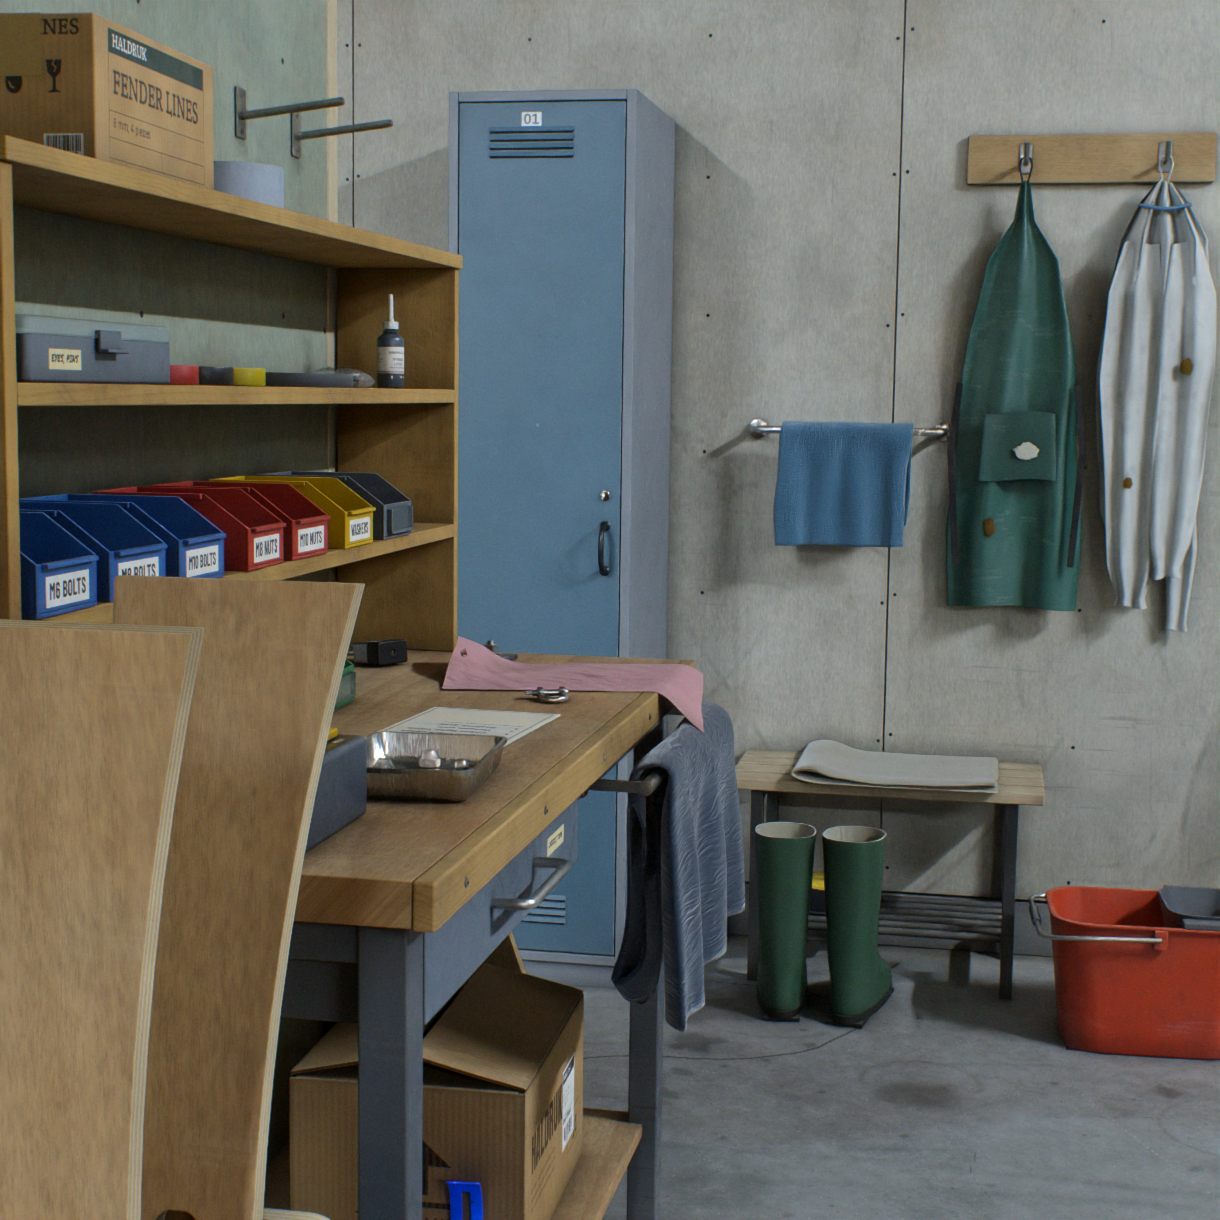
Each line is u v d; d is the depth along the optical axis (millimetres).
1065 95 3968
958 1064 3490
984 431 3995
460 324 3811
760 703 4232
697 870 2127
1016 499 4027
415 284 2549
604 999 3835
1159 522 3938
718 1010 3776
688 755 2164
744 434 4176
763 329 4144
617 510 3788
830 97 4064
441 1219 2108
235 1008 1259
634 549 3836
